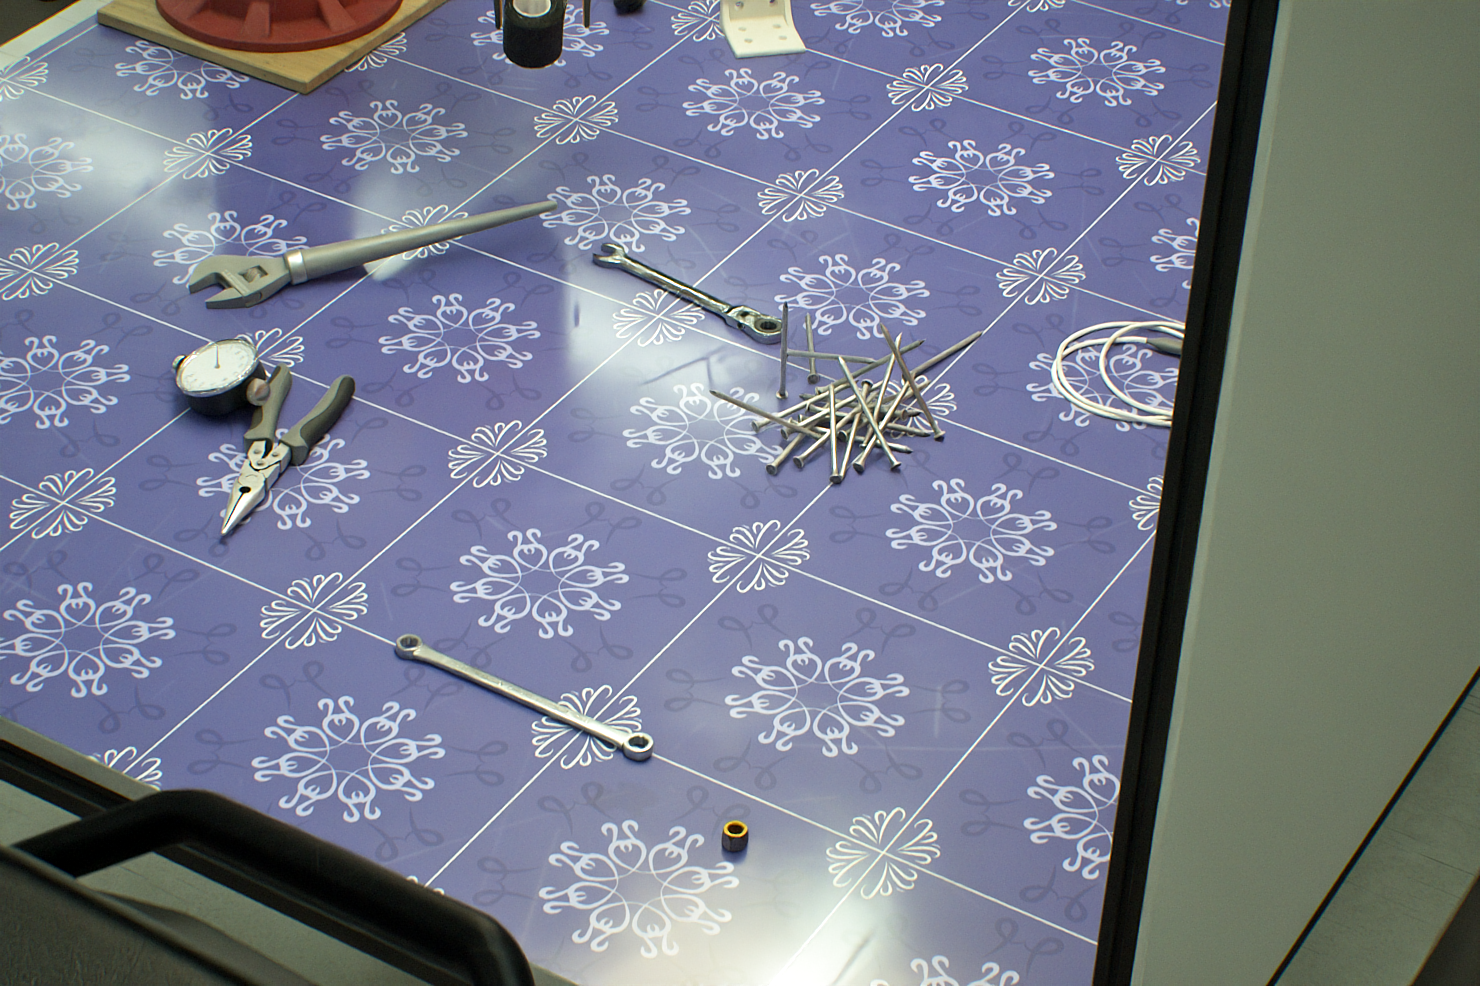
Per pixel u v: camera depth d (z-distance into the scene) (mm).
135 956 922
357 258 2408
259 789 1954
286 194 2514
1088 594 2136
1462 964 2994
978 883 1907
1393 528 1737
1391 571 1768
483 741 1996
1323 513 1592
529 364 2334
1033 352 2368
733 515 2194
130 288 2399
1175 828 1546
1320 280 1445
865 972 1844
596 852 1918
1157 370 2354
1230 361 1375
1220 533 1441
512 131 2605
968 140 2616
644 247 2468
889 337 2259
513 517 2184
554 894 1888
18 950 924
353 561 2139
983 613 2116
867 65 2713
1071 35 2767
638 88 2668
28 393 2285
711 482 2224
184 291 2398
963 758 1998
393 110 2626
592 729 1999
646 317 2389
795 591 2128
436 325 2372
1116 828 1547
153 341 2343
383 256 2416
